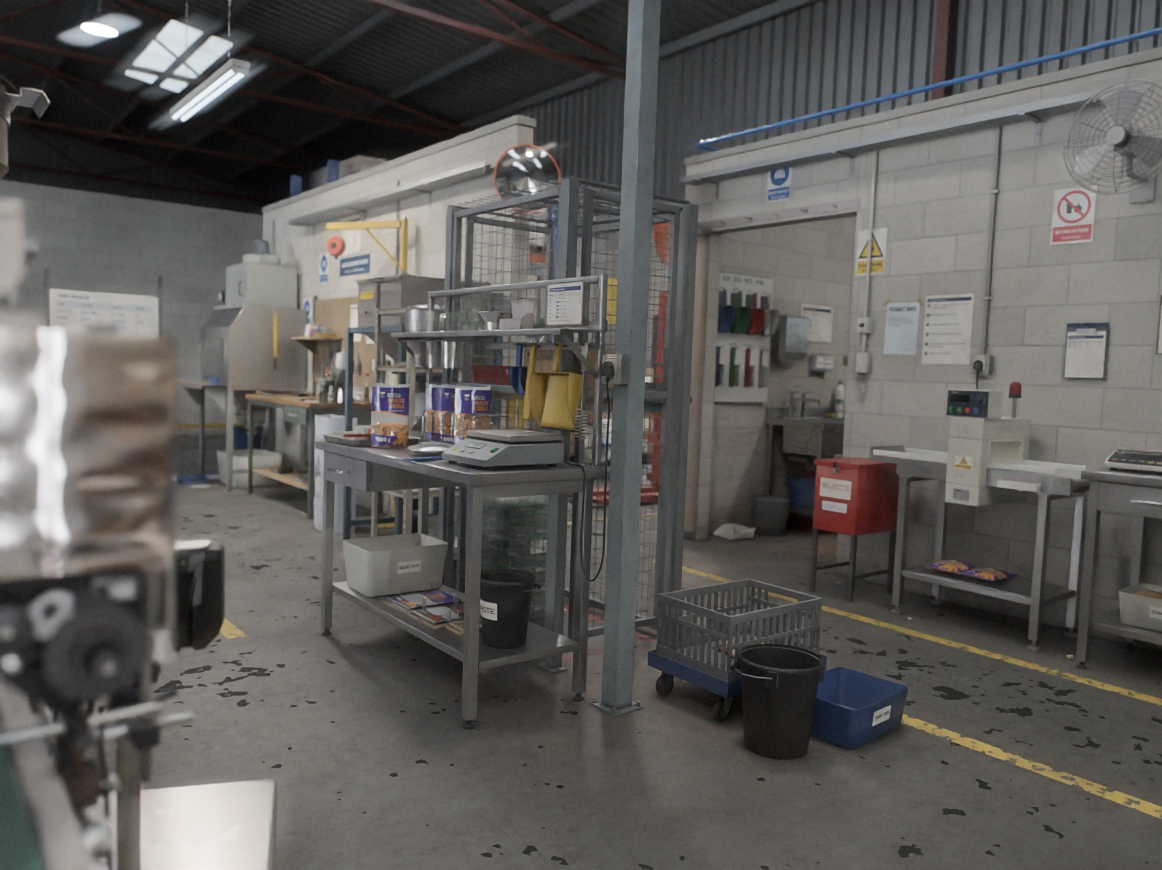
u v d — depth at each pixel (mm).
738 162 6049
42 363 688
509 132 5585
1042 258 4474
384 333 5561
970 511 4793
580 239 13451
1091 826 2433
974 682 3578
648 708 3172
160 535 749
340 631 3948
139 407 731
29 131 19627
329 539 3856
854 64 9782
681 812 2427
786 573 5456
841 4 9901
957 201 4823
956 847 2296
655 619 3883
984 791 2619
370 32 12938
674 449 3903
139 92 17055
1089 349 4289
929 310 4958
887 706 2986
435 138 16849
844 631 4239
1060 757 2881
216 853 1924
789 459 7194
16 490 684
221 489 8087
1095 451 4293
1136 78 4127
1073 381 4367
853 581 4803
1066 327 4389
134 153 20914
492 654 3021
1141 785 2697
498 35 10915
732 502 6855
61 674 690
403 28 12620
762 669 2753
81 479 710
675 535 3907
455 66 13382
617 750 2810
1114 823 2454
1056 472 4142
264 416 8436
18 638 671
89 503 715
